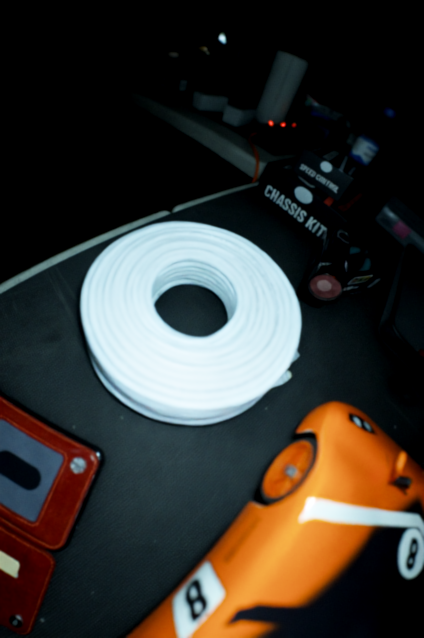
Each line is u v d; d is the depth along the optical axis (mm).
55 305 182
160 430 157
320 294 234
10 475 101
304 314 253
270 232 315
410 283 357
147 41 1913
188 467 148
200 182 1667
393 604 50
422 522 80
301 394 201
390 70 9729
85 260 214
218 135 487
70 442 127
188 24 4958
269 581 53
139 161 1639
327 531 65
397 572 61
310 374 215
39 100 2058
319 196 292
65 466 117
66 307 185
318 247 262
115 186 1403
